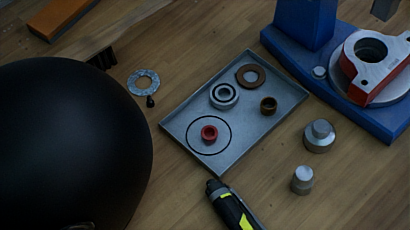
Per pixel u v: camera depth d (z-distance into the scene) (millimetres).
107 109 655
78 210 632
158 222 792
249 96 895
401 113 828
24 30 989
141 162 690
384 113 829
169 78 923
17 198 597
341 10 983
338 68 857
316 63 883
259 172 826
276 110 873
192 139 858
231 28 973
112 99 671
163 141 860
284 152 841
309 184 782
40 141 603
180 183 822
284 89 899
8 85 636
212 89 889
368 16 973
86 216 646
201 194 811
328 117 870
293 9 855
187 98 900
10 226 608
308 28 858
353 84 798
